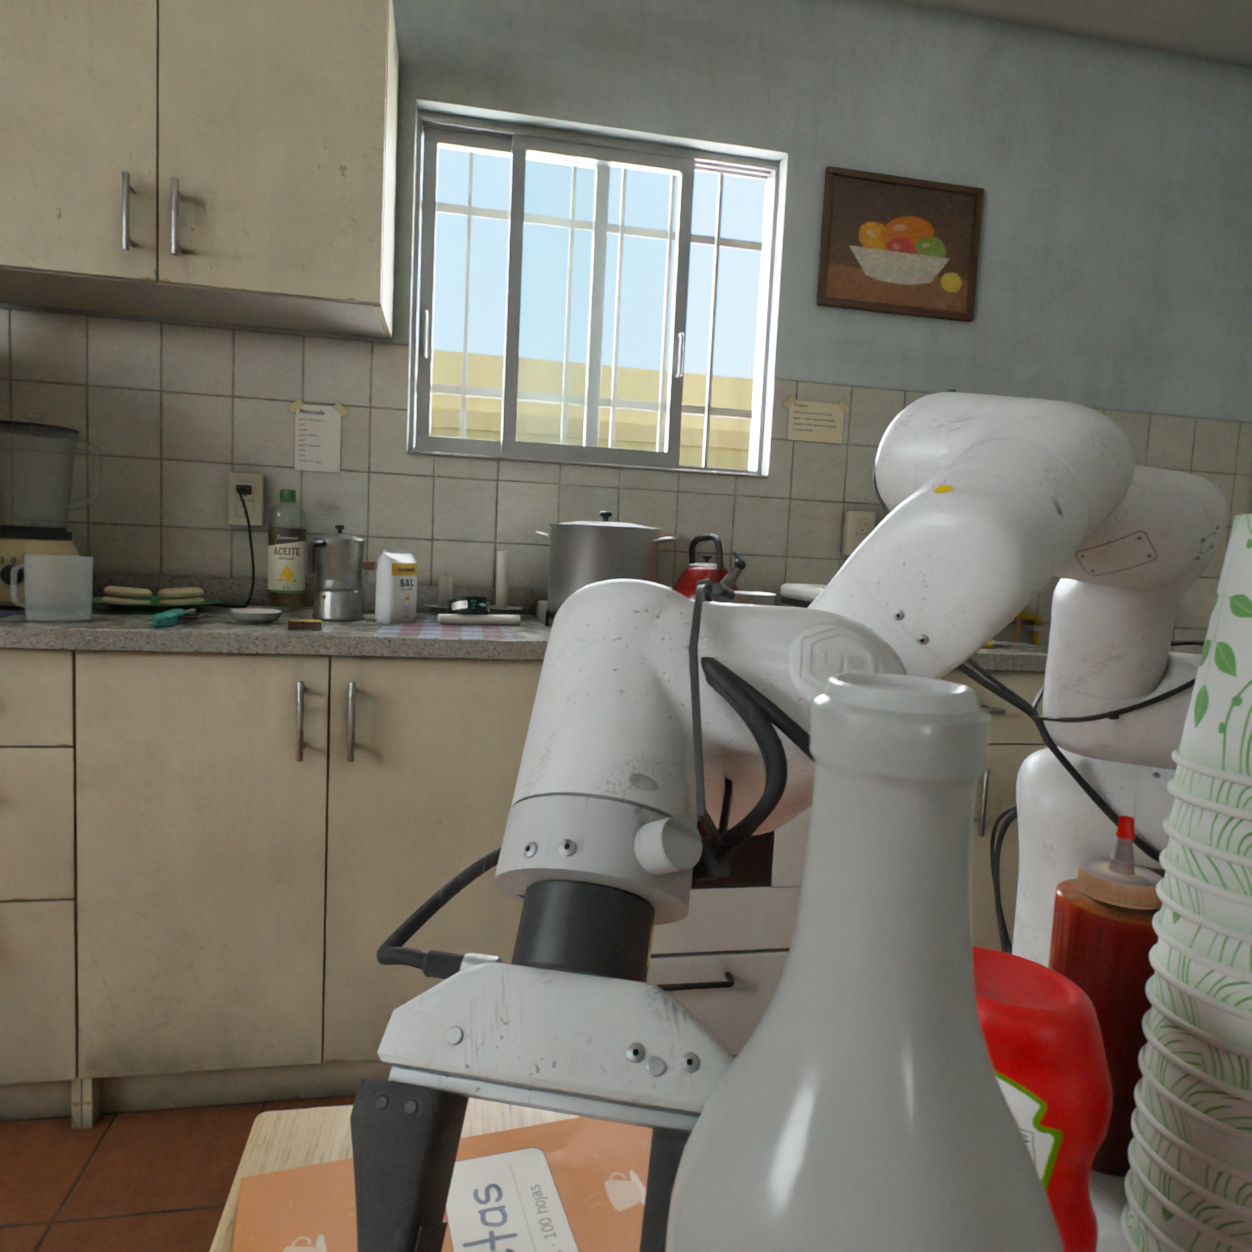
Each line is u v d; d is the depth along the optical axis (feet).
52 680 4.574
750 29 6.832
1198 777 1.194
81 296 5.738
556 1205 1.279
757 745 1.114
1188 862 1.204
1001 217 7.395
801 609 1.200
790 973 0.583
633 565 6.118
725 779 1.245
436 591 6.709
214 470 6.373
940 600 1.462
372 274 5.545
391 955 1.067
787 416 7.183
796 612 1.188
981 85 7.247
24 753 4.582
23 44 5.055
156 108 5.220
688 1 6.720
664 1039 0.921
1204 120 7.679
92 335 6.134
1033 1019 0.979
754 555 7.244
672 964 5.446
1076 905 1.448
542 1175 1.338
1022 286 7.494
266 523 6.478
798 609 1.199
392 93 5.889
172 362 6.250
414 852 5.033
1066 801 2.405
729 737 1.117
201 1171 4.599
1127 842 1.460
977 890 5.790
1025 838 2.520
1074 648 2.184
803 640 1.138
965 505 1.410
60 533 5.501
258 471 6.432
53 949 4.703
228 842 4.826
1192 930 1.194
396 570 5.460
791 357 7.154
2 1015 4.685
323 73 5.377
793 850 5.532
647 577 6.226
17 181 5.116
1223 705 1.166
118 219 5.237
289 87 5.348
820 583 7.382
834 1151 0.518
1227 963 1.149
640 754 1.056
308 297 5.519
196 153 5.284
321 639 4.740
